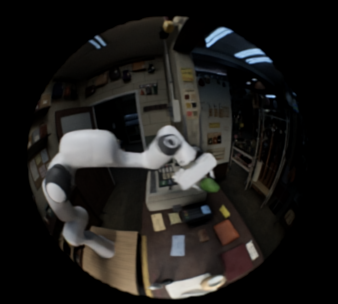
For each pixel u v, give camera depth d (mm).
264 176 1358
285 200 971
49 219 336
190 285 166
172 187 692
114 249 431
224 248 348
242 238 359
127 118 5482
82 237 249
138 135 5870
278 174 969
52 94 501
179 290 134
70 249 342
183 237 479
